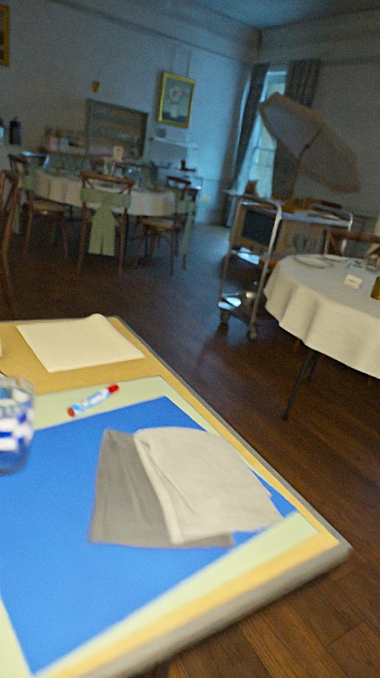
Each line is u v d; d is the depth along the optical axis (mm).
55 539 464
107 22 5971
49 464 565
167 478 521
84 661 366
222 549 490
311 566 495
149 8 6166
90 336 948
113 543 470
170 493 501
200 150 7531
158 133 6840
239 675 1073
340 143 4507
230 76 7234
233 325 3359
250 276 4931
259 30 6946
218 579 458
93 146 6480
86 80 6143
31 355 833
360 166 5836
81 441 619
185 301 3696
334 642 1192
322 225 4873
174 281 4202
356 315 1530
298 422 2214
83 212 3697
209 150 7621
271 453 1933
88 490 536
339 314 1574
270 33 6876
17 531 465
